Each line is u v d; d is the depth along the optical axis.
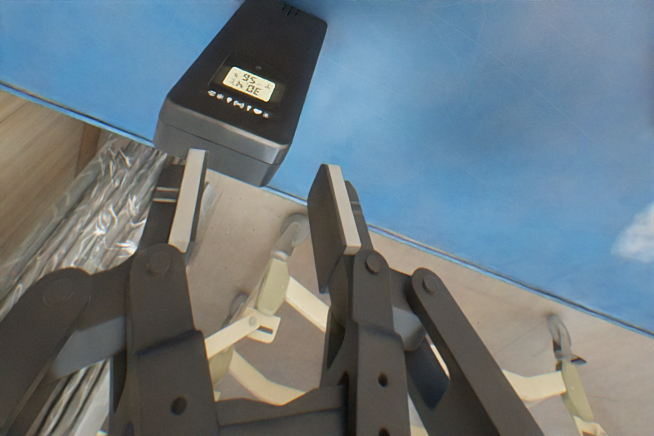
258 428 0.072
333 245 0.122
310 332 1.967
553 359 1.912
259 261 1.710
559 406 2.141
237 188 1.495
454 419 0.094
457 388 0.095
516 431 0.087
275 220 1.568
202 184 0.117
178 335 0.079
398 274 0.118
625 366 1.893
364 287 0.105
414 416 2.343
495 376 0.096
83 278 0.082
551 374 1.481
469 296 1.715
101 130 1.402
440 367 0.111
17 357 0.068
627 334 1.762
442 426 0.096
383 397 0.079
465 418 0.092
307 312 1.277
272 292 1.264
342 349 0.094
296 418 0.075
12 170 0.956
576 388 1.466
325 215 0.133
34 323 0.073
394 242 1.577
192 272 1.791
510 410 0.090
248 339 2.049
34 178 1.088
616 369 1.912
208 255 1.718
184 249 0.100
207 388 0.070
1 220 1.018
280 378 2.238
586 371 1.943
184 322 0.082
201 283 1.829
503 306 1.732
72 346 0.078
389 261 1.639
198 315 1.971
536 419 2.238
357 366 0.082
